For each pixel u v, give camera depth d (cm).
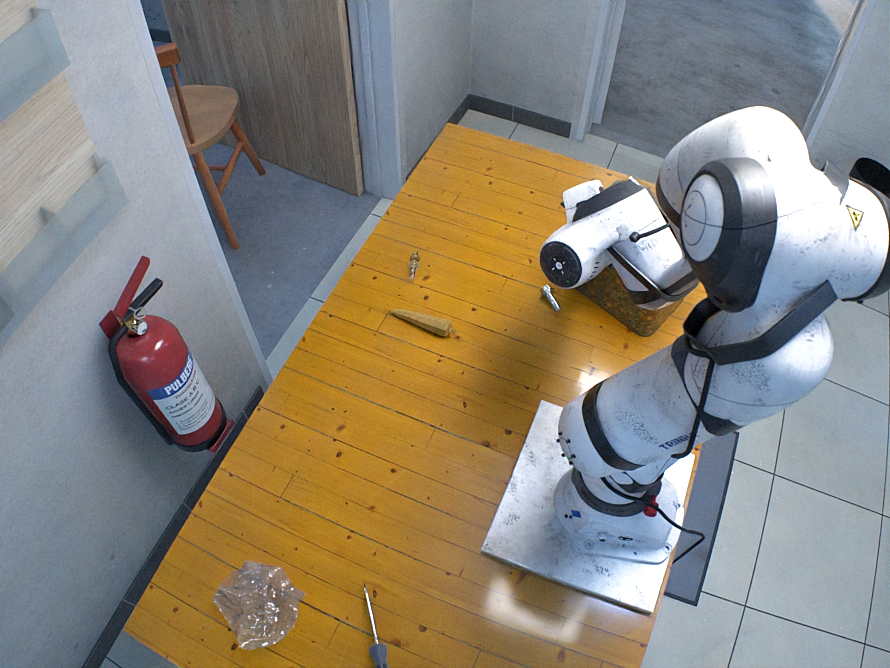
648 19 345.8
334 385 116.9
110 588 146.3
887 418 194.4
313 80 212.0
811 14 376.4
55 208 95.5
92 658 143.8
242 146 239.2
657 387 62.7
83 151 96.8
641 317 119.8
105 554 140.7
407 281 131.0
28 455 107.1
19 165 84.8
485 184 147.8
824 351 46.7
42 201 92.1
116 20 91.8
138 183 113.8
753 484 182.5
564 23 231.3
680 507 100.9
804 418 195.4
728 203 43.0
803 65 329.3
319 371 118.6
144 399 122.9
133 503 147.0
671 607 161.9
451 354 121.0
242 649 89.5
